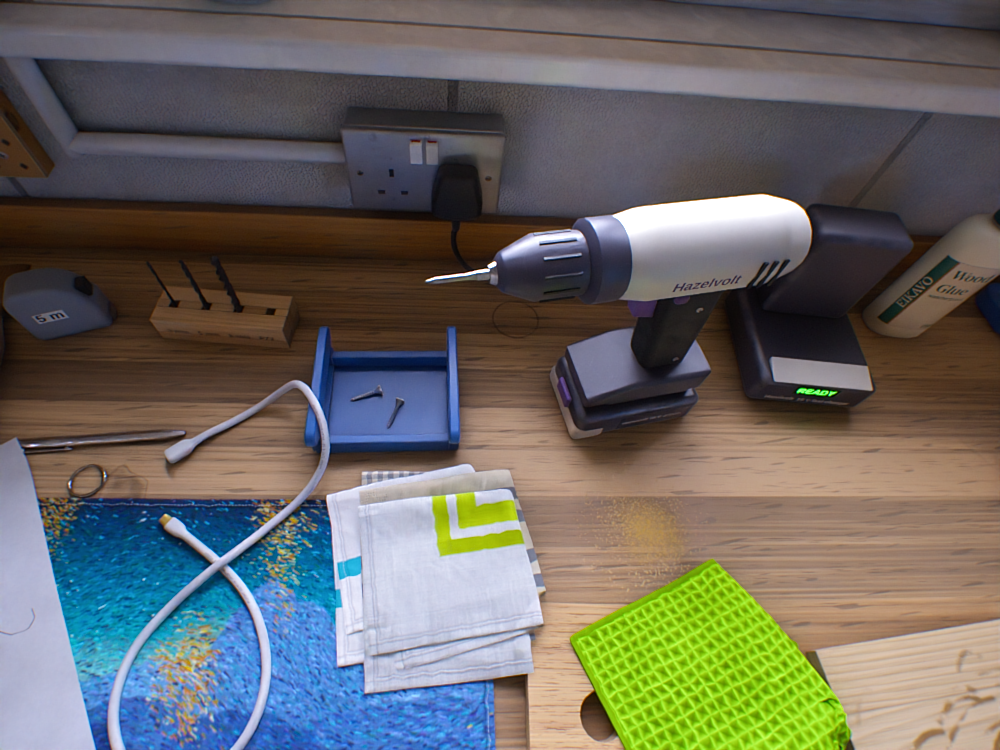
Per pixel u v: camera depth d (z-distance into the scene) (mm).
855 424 535
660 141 506
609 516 465
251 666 383
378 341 548
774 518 474
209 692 372
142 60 394
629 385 448
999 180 550
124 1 399
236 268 587
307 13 408
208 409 492
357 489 449
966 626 420
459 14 424
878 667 400
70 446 463
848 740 362
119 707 361
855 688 391
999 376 583
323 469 442
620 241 314
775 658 380
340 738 364
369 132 451
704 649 387
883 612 436
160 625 393
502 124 470
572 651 391
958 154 523
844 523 476
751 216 329
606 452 498
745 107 477
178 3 403
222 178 532
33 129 480
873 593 444
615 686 379
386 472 464
